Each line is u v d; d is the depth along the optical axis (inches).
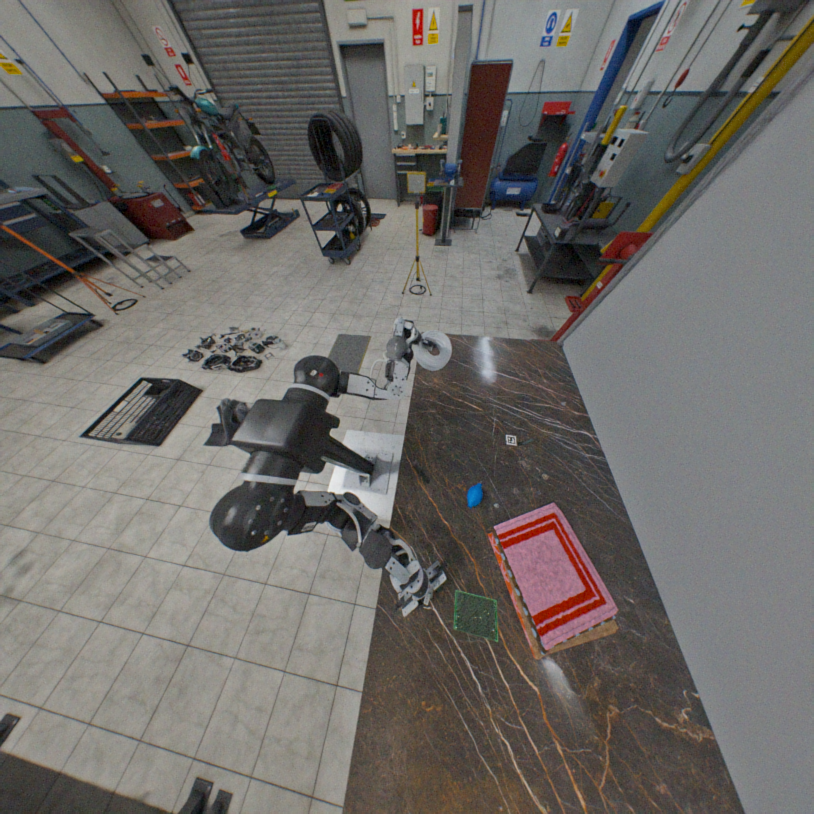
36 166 112.02
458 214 173.17
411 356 23.96
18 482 56.53
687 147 59.71
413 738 16.01
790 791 12.67
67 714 35.05
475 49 125.29
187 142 172.45
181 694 36.05
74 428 65.58
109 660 38.36
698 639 17.31
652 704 16.73
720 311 18.03
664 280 22.83
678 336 20.97
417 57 130.36
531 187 162.93
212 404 69.92
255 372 77.71
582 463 27.52
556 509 23.78
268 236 148.04
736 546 15.78
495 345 40.43
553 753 15.56
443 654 18.37
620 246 50.69
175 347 86.21
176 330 92.42
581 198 87.30
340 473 39.45
